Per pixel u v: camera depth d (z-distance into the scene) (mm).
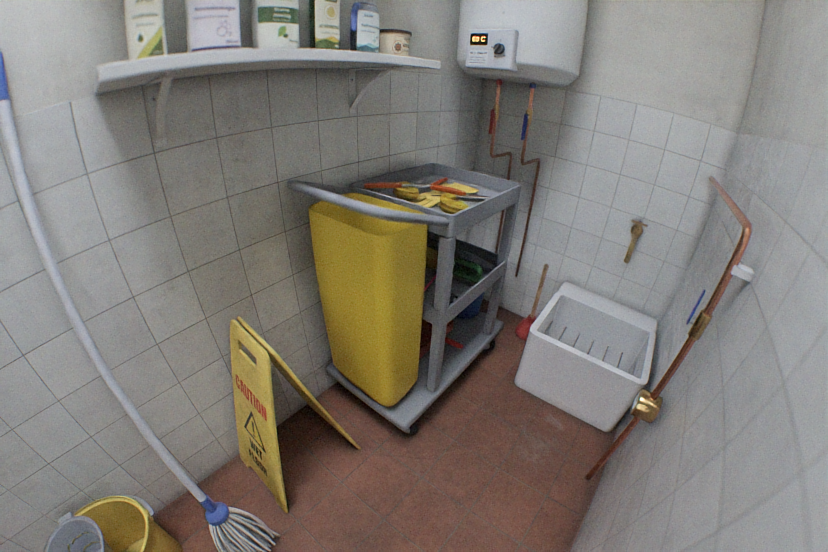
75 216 459
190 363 802
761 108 611
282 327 1045
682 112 948
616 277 1405
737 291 563
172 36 469
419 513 950
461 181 1253
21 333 410
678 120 970
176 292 709
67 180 423
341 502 963
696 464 429
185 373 797
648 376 1052
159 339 705
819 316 249
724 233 784
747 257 556
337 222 778
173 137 571
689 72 863
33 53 275
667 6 790
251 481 982
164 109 490
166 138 560
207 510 653
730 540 234
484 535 889
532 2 764
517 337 1701
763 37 593
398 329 893
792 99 409
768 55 555
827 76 266
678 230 1142
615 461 974
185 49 504
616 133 1147
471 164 1606
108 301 570
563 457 1122
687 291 1041
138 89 468
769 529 186
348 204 654
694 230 1097
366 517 928
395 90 1023
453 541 873
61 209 430
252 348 737
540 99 1277
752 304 466
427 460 1117
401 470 1079
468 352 1373
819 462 166
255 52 447
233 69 547
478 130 1530
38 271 421
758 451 277
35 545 438
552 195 1446
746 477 275
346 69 843
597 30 996
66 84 351
